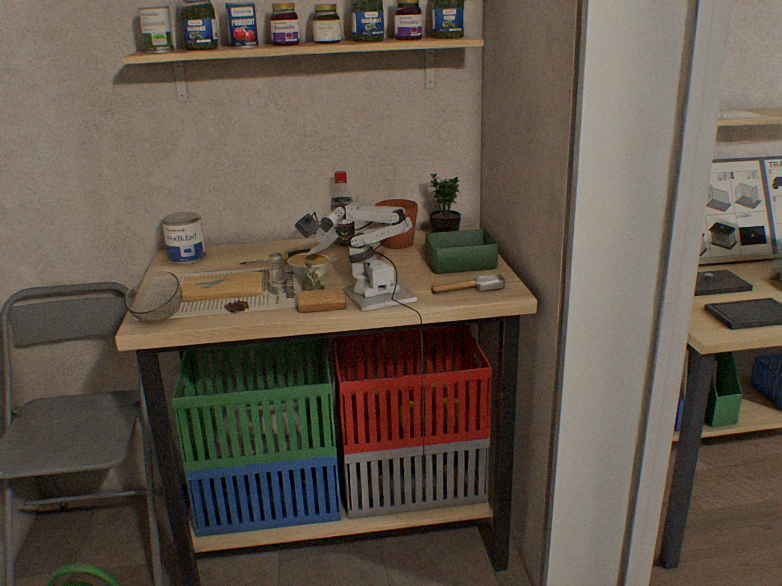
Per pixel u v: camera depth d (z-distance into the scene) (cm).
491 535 214.3
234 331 157.6
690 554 203.4
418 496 197.2
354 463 190.0
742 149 223.5
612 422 164.9
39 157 194.6
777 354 244.9
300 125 201.6
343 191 210.6
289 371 209.8
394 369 235.9
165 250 206.7
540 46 154.4
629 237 147.3
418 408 186.2
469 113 207.1
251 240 212.3
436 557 206.7
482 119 206.7
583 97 134.6
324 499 193.1
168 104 194.3
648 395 163.4
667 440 169.4
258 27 190.1
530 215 171.4
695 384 175.3
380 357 212.3
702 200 146.4
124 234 206.2
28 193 197.9
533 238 170.7
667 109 137.8
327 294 164.7
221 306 167.4
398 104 203.2
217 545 189.1
